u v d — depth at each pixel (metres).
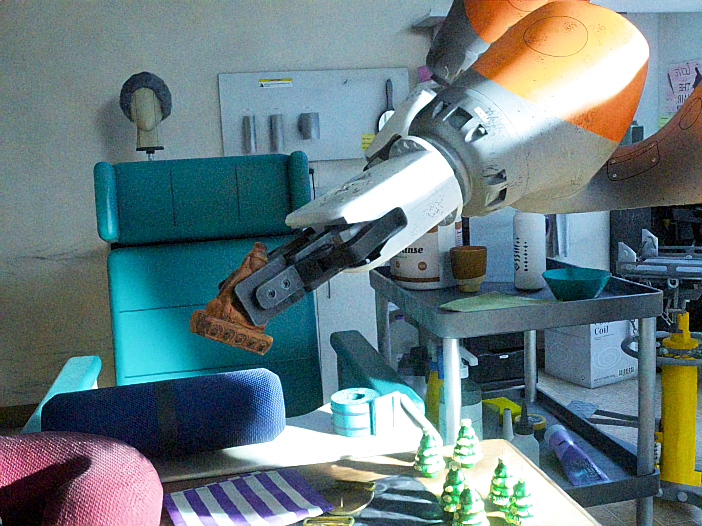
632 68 0.565
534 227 1.509
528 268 1.523
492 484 0.794
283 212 1.767
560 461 1.473
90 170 3.197
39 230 3.189
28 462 0.779
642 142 0.649
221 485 0.882
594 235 3.717
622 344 2.249
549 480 0.858
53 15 3.082
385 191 0.490
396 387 1.330
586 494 1.341
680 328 2.179
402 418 1.130
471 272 1.535
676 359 2.064
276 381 1.044
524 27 0.580
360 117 3.385
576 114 0.550
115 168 1.710
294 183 1.728
